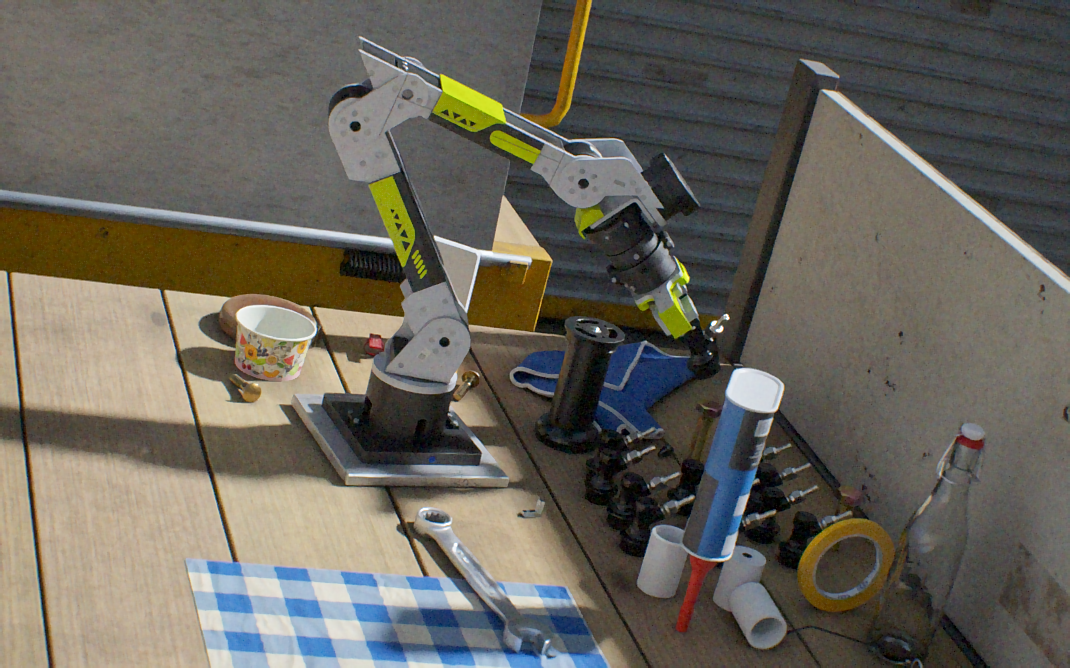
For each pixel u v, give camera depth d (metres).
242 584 1.944
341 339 2.554
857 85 5.212
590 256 5.227
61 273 2.818
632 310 5.300
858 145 2.539
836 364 2.532
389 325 2.634
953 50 5.247
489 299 3.013
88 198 2.767
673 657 2.012
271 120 2.813
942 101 5.295
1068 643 2.000
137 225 2.820
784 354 2.669
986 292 2.223
